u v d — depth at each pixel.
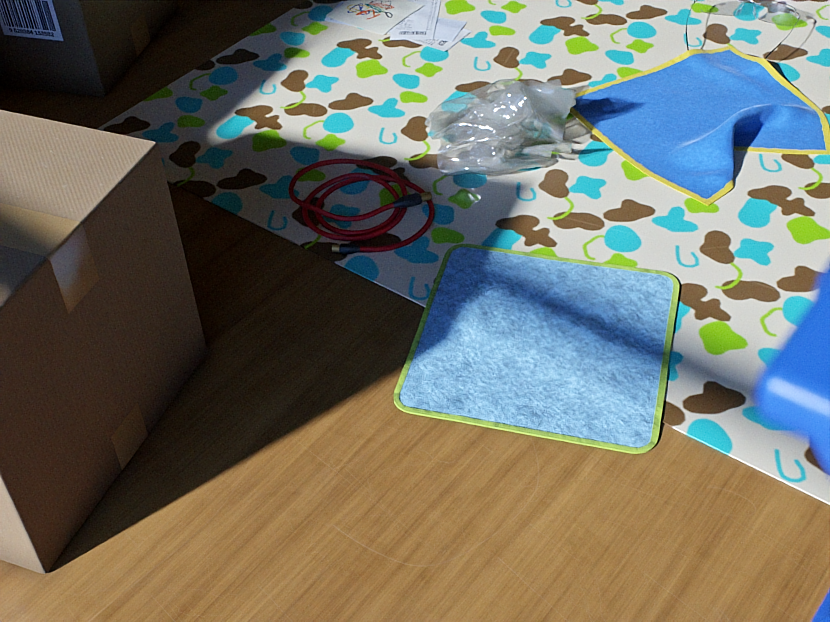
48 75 1.448
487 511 0.941
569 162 1.293
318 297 1.148
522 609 0.872
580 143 1.319
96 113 1.423
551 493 0.952
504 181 1.272
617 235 1.193
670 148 1.300
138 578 0.910
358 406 1.035
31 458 0.859
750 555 0.898
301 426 1.021
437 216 1.232
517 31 1.517
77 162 0.909
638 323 1.090
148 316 0.973
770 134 1.310
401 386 1.048
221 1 1.626
